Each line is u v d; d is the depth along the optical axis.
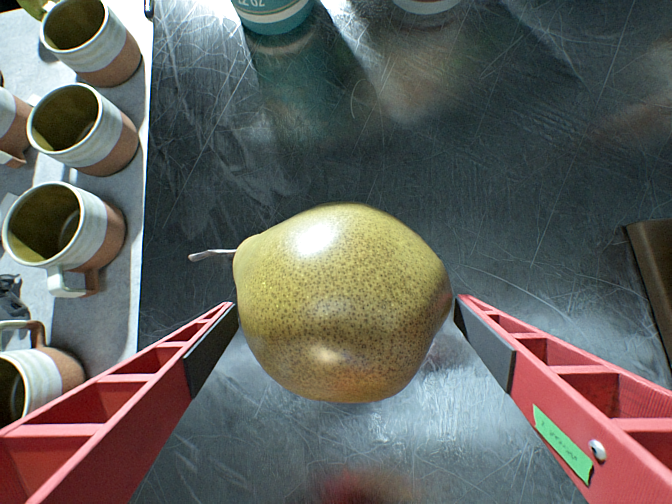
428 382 0.137
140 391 0.059
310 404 0.141
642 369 0.129
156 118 0.190
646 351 0.130
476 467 0.128
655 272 0.130
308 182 0.168
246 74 0.190
